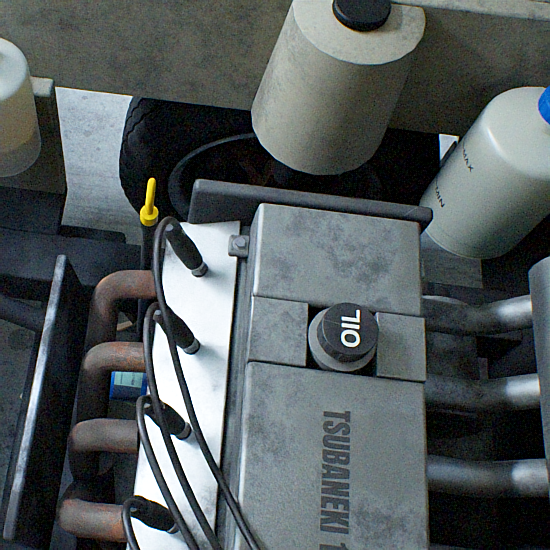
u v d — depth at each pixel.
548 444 0.670
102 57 0.906
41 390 0.741
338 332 0.640
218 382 0.702
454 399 0.748
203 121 1.094
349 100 0.791
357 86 0.773
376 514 0.604
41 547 0.768
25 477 0.707
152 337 1.095
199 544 0.644
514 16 0.773
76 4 0.832
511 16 0.774
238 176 1.338
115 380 0.966
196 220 0.782
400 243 0.707
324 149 0.863
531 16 0.772
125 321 1.463
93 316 0.824
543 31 0.786
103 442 0.736
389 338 0.667
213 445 0.678
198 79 0.921
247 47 0.861
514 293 1.120
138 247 1.127
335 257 0.698
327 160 0.881
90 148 1.625
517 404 0.725
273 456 0.620
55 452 0.798
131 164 1.231
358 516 0.603
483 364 1.455
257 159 1.230
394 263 0.698
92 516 0.703
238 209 0.751
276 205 0.720
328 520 0.600
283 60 0.811
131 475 1.342
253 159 1.225
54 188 1.145
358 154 0.884
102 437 0.736
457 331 0.789
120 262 1.116
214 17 0.825
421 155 1.119
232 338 0.729
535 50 0.811
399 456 0.624
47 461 0.772
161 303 0.625
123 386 0.968
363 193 1.293
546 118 0.753
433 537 1.318
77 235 1.233
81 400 0.810
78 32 0.872
